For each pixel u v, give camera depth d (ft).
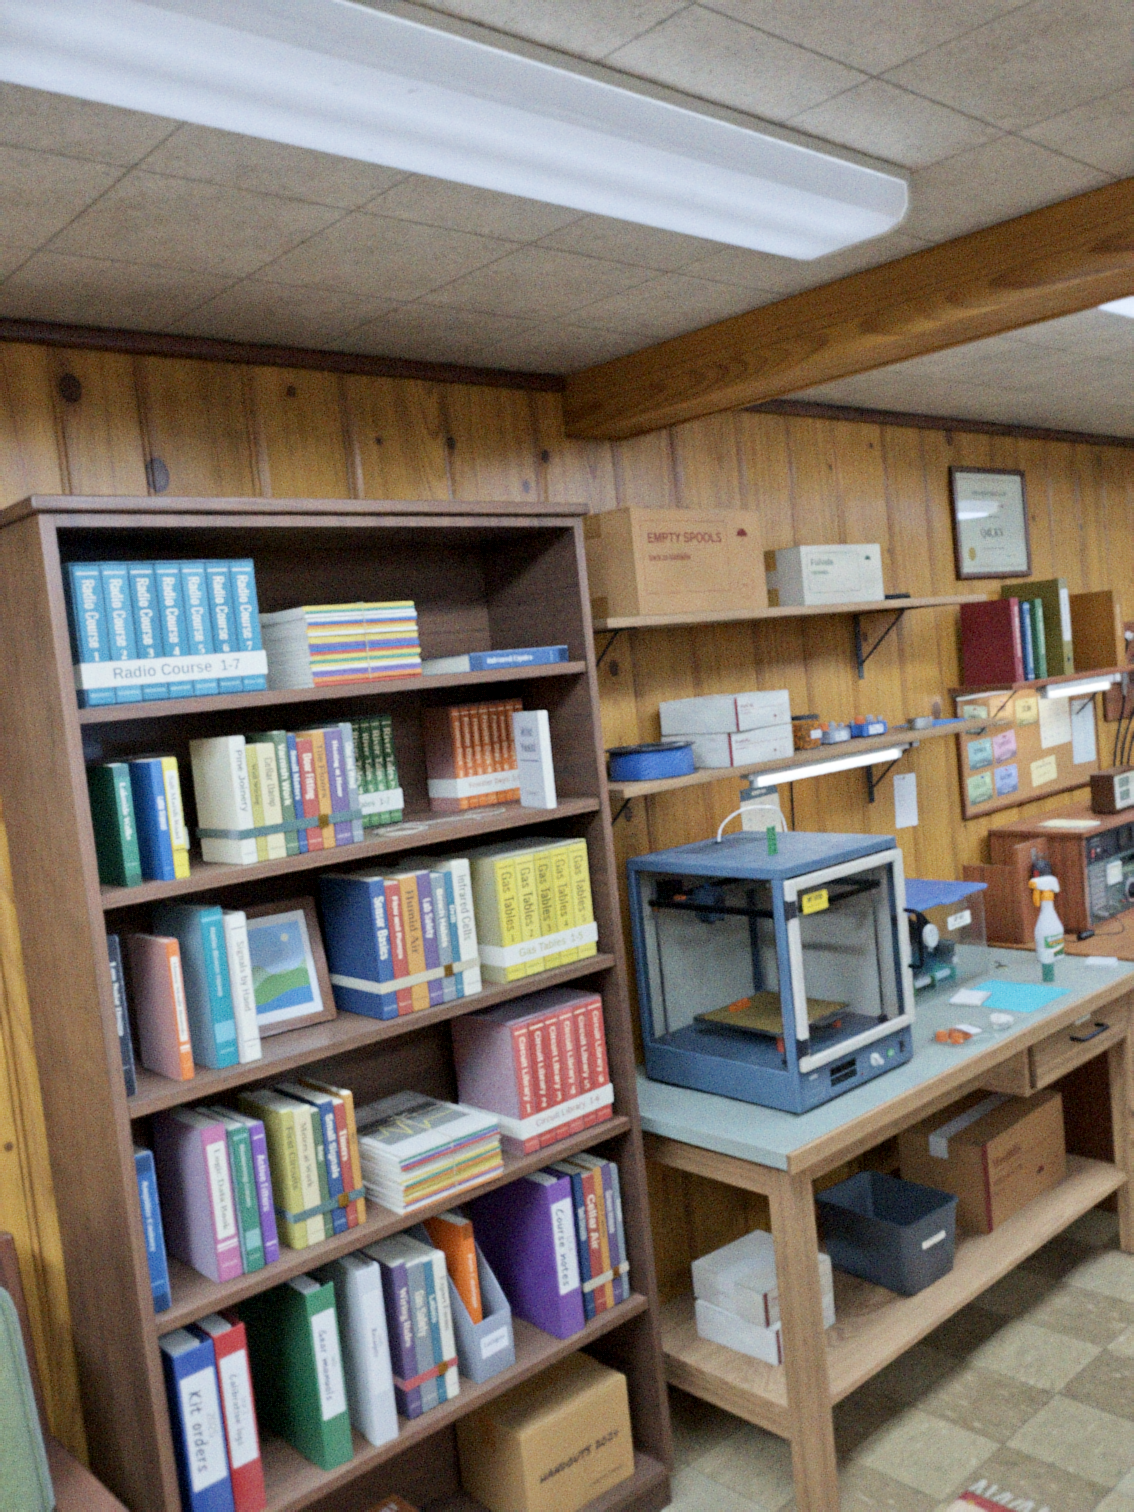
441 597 8.219
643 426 9.063
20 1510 5.460
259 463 7.515
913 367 9.917
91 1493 5.673
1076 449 14.333
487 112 4.171
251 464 7.482
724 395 8.252
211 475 7.296
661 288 7.141
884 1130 8.414
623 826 9.456
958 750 12.507
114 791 5.950
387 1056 7.883
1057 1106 10.861
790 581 9.838
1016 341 9.350
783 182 5.131
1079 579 14.325
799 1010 7.998
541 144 4.440
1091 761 14.356
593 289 7.032
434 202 5.516
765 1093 8.251
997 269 6.580
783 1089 8.134
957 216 6.387
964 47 4.526
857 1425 8.888
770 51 4.418
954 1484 8.159
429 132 4.251
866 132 5.212
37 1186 6.587
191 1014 6.424
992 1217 10.046
